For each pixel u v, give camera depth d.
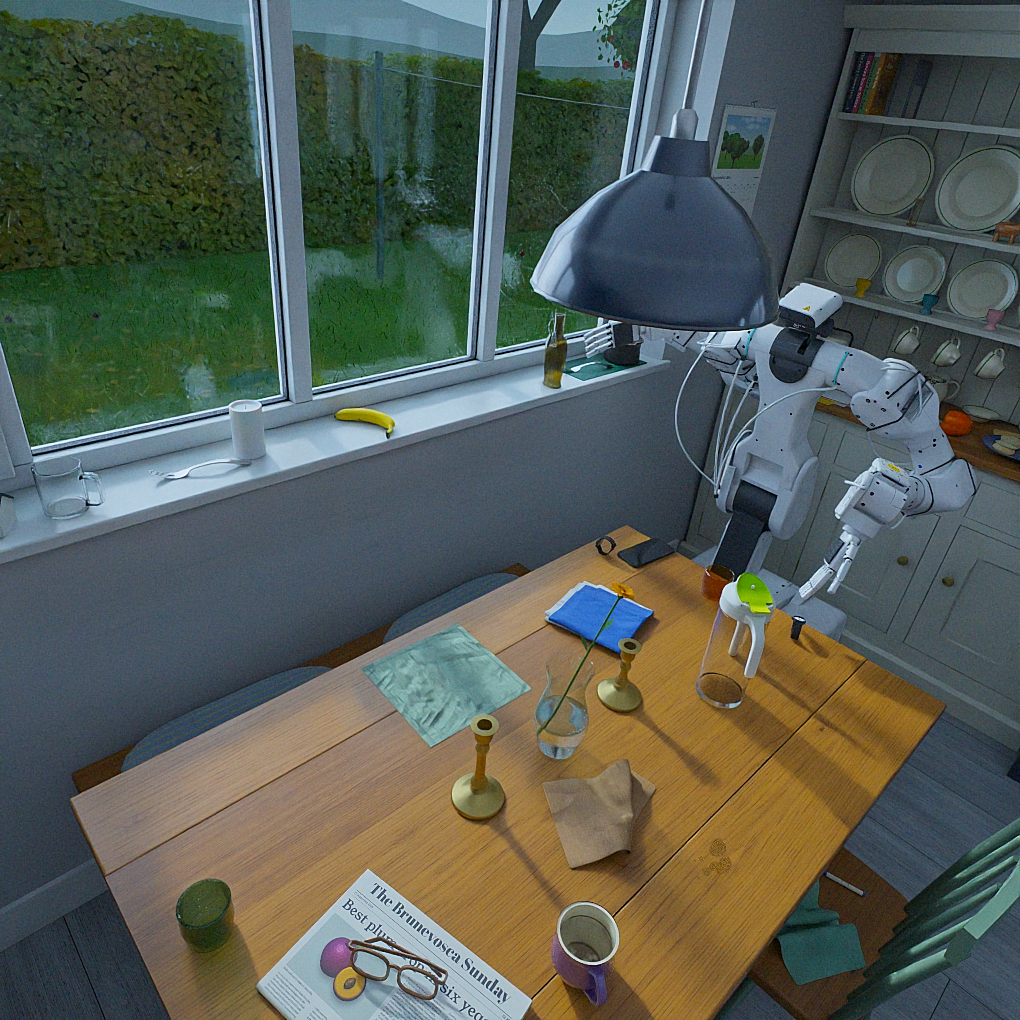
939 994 1.702
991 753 2.377
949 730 2.451
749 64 2.094
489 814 1.151
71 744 1.521
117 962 1.610
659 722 1.362
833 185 2.646
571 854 1.106
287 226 1.550
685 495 3.028
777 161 2.415
